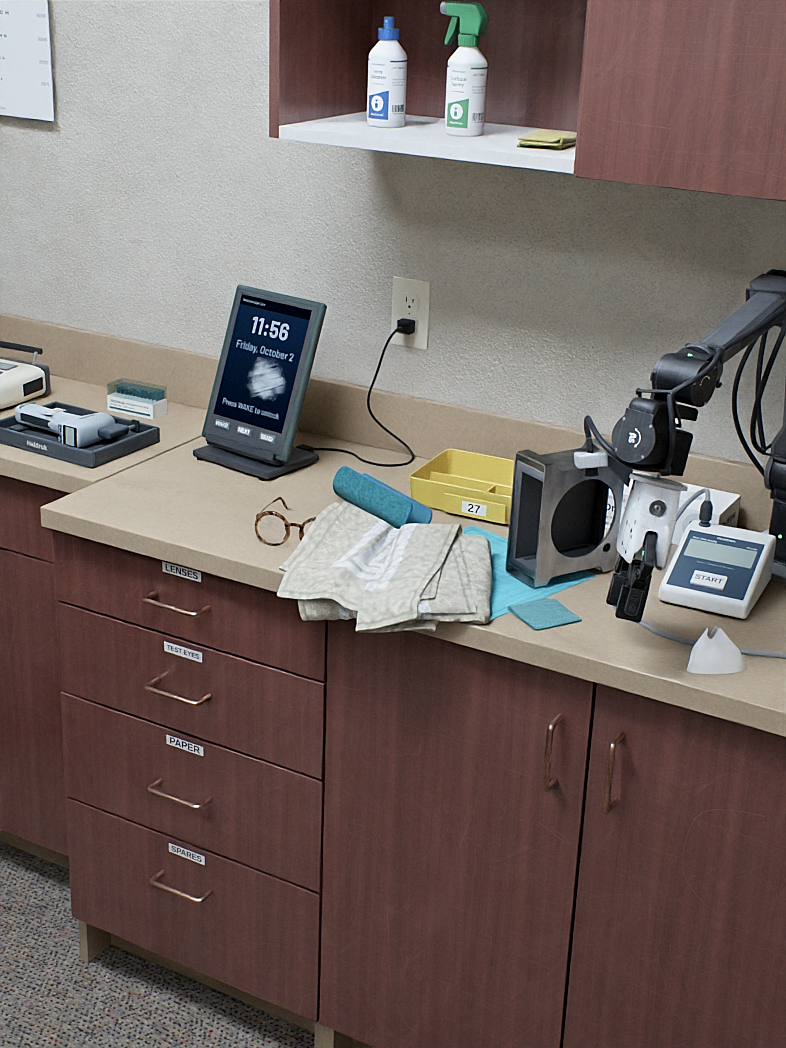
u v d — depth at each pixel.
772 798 1.809
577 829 1.968
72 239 2.785
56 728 2.623
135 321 2.771
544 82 2.217
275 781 2.216
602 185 2.236
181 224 2.649
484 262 2.373
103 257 2.761
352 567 2.028
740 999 1.922
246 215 2.573
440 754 2.044
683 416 1.763
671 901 1.928
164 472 2.414
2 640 2.622
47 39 2.640
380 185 2.424
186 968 2.568
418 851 2.118
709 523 2.085
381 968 2.225
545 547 2.014
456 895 2.108
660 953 1.962
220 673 2.204
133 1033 2.443
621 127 1.872
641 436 1.719
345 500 2.326
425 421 2.497
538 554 2.011
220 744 2.250
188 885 2.382
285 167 2.504
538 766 1.968
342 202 2.470
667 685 1.809
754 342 2.019
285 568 2.062
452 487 2.268
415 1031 2.230
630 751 1.889
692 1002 1.961
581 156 1.910
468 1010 2.164
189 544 2.142
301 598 2.011
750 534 2.060
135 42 2.577
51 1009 2.490
